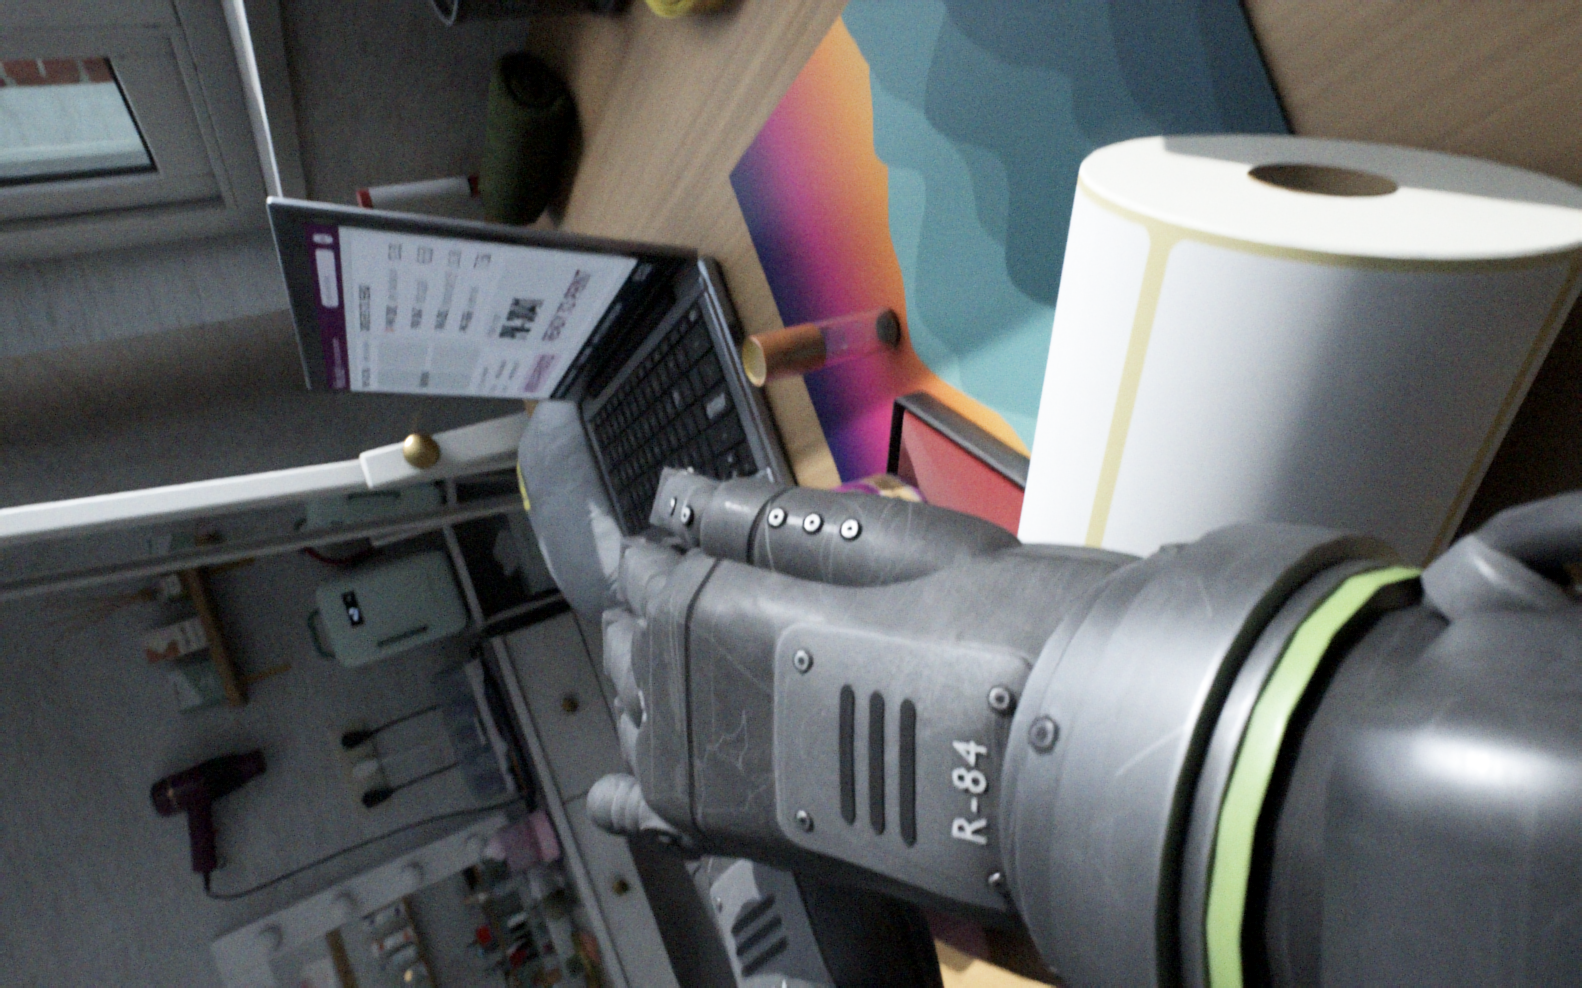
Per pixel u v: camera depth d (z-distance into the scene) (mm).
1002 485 337
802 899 207
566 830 1809
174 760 1936
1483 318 146
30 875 1809
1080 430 192
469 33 716
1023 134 296
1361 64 209
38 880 1813
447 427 1908
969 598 123
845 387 435
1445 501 171
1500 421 164
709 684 143
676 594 149
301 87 708
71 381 1069
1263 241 148
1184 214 158
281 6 622
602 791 197
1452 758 61
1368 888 67
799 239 431
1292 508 168
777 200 437
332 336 584
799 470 506
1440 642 78
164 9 719
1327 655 90
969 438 348
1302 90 222
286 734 2029
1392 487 164
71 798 1855
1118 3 254
